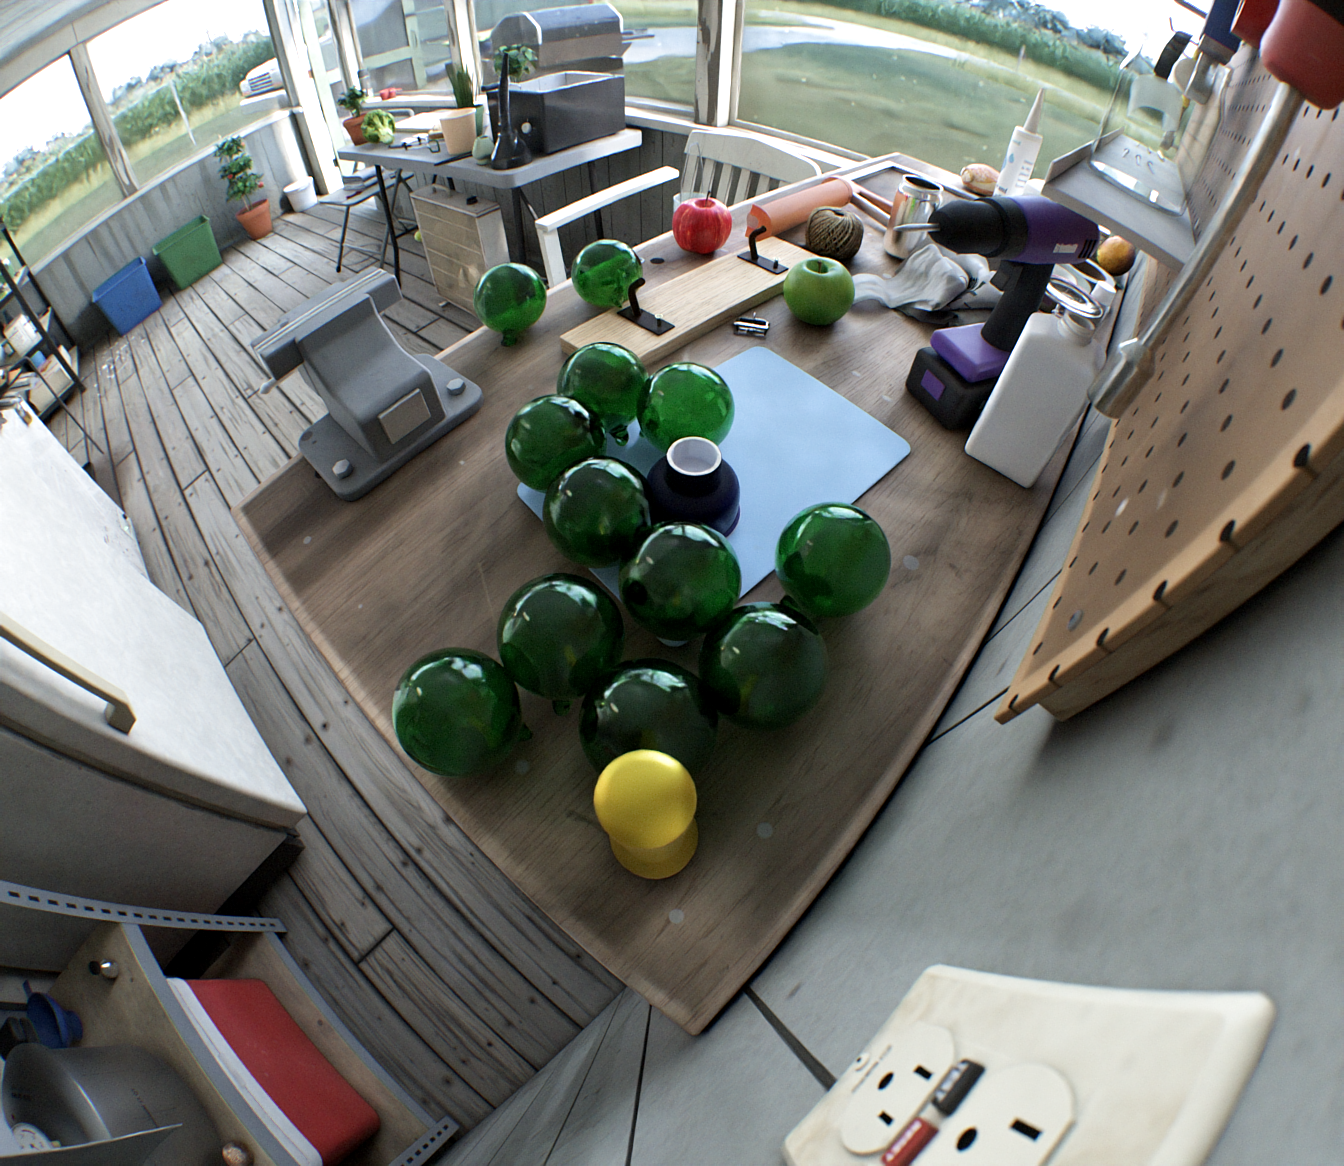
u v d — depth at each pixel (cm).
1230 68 20.7
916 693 37.4
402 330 203.1
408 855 108.1
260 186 252.3
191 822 71.0
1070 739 15.8
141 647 76.6
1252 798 6.2
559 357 55.0
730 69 116.3
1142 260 69.1
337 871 104.6
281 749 118.0
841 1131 8.6
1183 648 11.7
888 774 34.6
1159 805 8.9
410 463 47.6
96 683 48.2
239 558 146.4
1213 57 16.1
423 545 43.1
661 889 31.0
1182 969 5.3
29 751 39.2
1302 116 6.8
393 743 35.0
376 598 40.6
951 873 17.4
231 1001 66.7
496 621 39.8
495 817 32.9
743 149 122.5
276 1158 37.8
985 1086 6.5
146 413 187.9
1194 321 16.8
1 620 33.3
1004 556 43.5
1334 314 5.5
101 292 216.6
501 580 41.6
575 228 196.8
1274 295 8.8
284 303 225.2
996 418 44.0
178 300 247.5
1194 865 6.7
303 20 188.9
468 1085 83.0
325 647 38.4
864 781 34.3
